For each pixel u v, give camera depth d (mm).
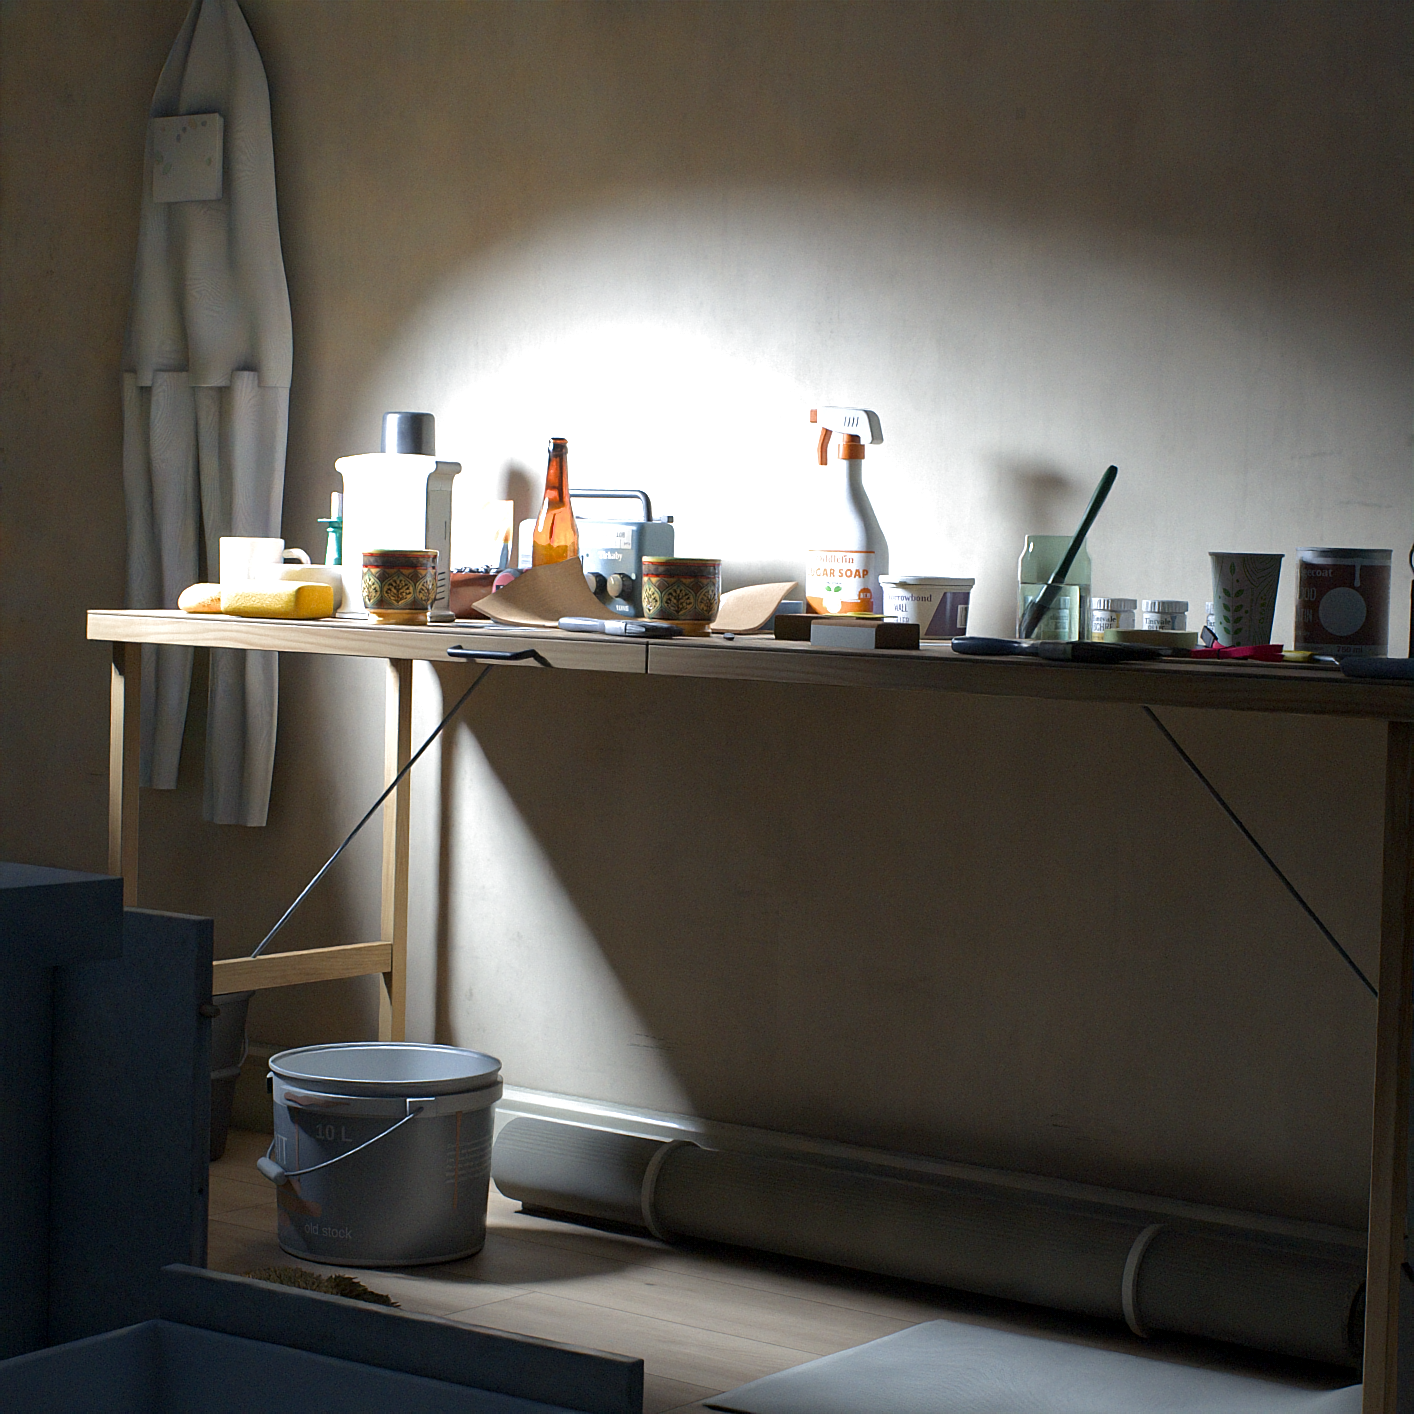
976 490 3809
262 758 4491
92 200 4766
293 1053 3926
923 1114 3879
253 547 3985
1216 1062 3628
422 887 4384
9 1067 2132
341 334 4453
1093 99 3696
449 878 4352
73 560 4812
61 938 1345
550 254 4213
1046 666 3071
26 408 4870
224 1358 1959
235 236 4458
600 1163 3961
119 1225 2124
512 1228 3984
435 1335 1878
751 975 4036
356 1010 4468
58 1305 2164
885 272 3883
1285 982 3572
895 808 3893
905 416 3870
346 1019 4480
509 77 4250
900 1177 3884
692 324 4069
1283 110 3546
